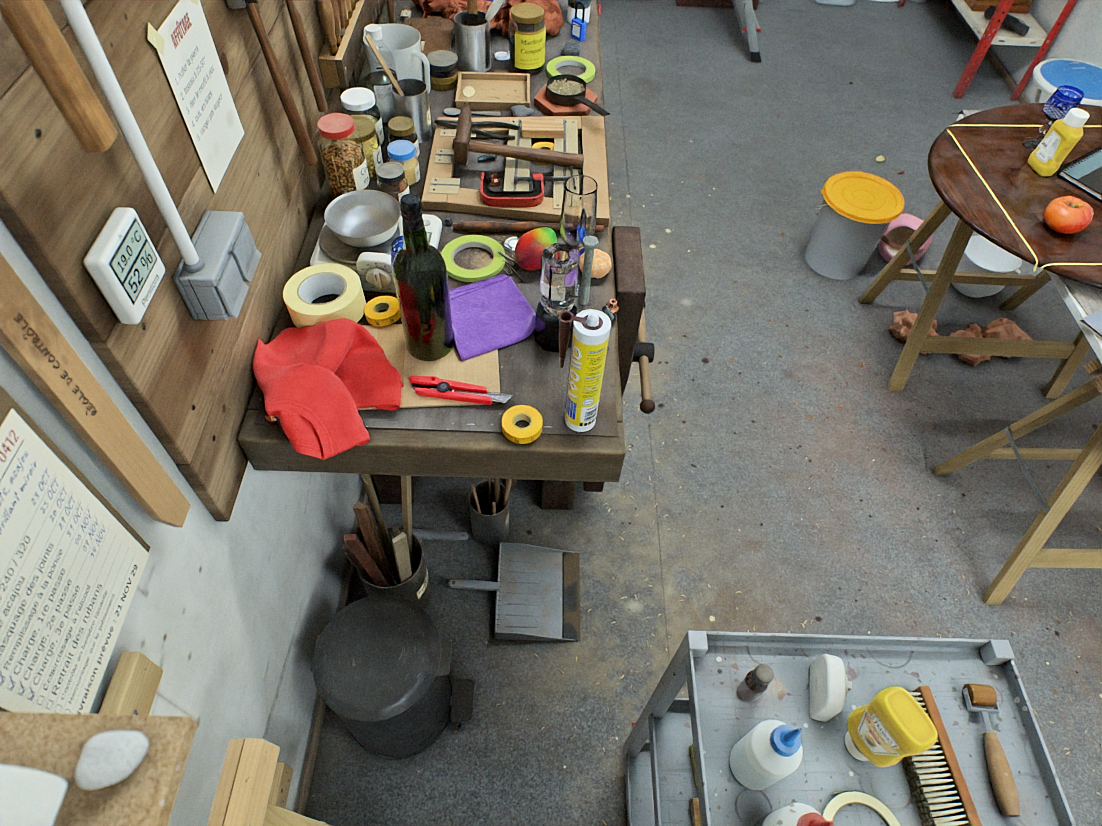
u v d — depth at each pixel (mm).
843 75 3551
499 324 1207
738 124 3246
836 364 2383
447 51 1662
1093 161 1717
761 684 892
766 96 3402
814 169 3055
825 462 2142
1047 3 3305
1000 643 979
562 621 1811
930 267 2699
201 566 1030
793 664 983
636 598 1861
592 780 1599
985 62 3689
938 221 2126
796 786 891
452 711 1634
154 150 828
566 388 1144
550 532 1967
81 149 696
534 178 1412
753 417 2235
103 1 723
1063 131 1620
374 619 1410
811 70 3569
